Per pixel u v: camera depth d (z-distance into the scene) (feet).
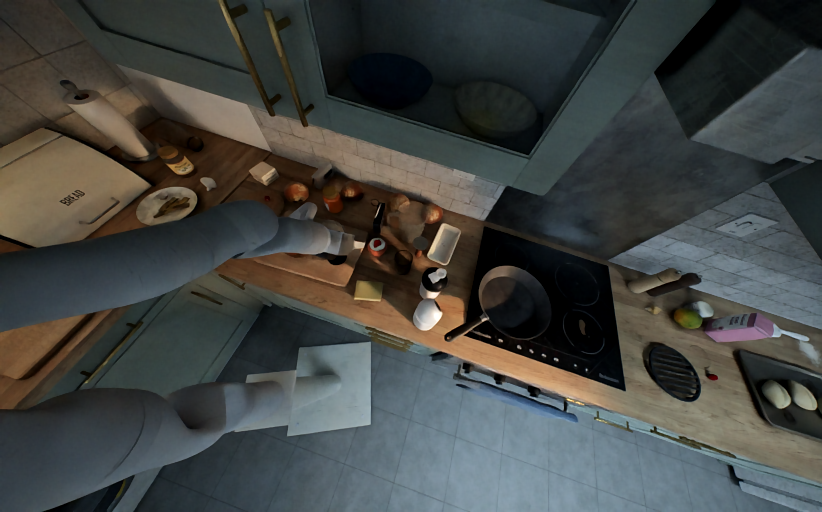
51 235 2.414
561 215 2.957
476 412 4.805
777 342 3.066
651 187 2.318
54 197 2.422
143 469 0.882
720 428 2.472
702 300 3.252
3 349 2.043
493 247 3.248
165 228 0.772
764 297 3.088
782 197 1.872
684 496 4.536
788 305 3.080
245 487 3.891
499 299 2.858
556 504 4.254
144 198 2.921
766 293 3.020
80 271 0.576
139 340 2.790
